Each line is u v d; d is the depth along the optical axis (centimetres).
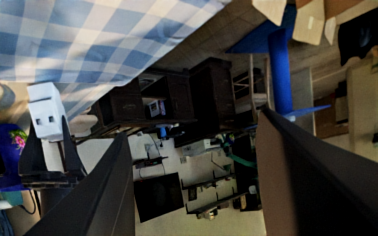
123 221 8.1
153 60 35.2
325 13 162.4
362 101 409.5
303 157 5.8
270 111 7.8
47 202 38.0
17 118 46.8
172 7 25.6
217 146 303.8
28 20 22.8
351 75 409.0
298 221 6.4
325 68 389.0
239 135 322.7
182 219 332.2
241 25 206.0
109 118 213.9
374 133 409.3
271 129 7.3
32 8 21.5
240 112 320.1
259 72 320.0
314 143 6.0
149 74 236.5
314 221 5.7
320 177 5.3
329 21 179.4
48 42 26.6
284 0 128.9
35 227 5.8
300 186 6.1
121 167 8.1
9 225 162.5
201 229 359.6
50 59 29.9
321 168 5.3
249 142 381.8
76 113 51.8
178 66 257.3
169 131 265.7
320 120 666.2
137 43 30.7
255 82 306.1
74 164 35.5
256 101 286.8
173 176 287.3
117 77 38.8
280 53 228.3
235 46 238.5
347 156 5.4
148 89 267.5
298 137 6.3
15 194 88.0
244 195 401.3
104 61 33.2
